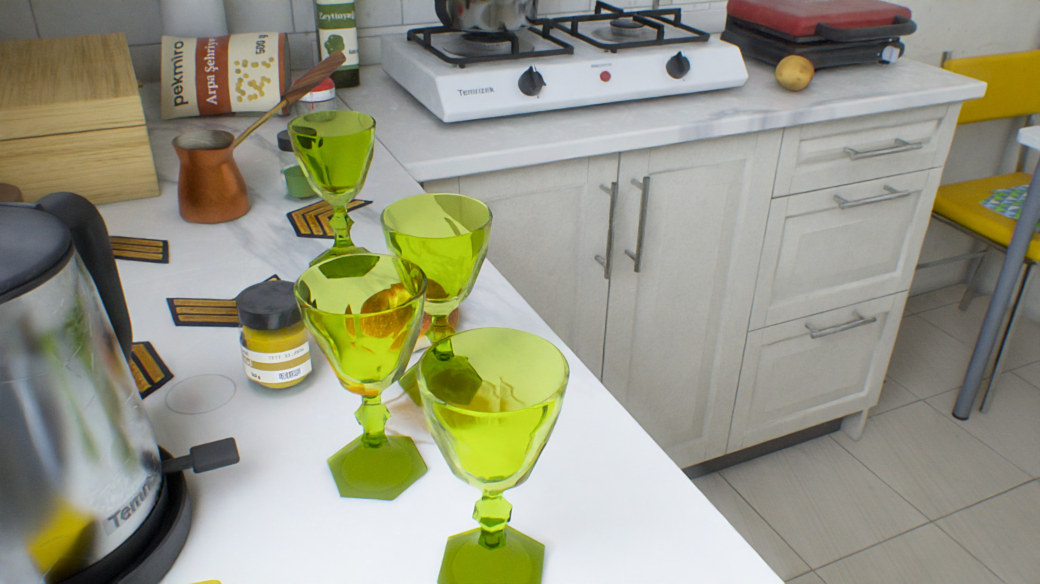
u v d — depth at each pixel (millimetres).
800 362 1790
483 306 821
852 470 1971
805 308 1713
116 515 489
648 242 1459
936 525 1825
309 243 931
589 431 658
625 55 1389
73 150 969
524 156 1219
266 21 1495
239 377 710
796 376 1806
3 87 988
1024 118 2489
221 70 1278
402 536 558
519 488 601
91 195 1000
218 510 575
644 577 533
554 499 592
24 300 423
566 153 1247
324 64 1045
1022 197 2161
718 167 1450
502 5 1308
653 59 1396
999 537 1796
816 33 1541
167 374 708
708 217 1485
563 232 1366
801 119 1417
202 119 1291
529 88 1280
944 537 1792
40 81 1012
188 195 955
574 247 1396
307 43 1542
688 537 563
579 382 714
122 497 492
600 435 654
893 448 2044
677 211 1447
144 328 773
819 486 1921
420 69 1309
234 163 974
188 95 1277
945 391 2256
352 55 1426
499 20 1320
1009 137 2544
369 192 1059
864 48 1619
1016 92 2186
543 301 1411
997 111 2184
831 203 1603
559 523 572
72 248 460
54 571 470
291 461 620
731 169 1463
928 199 1721
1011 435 2097
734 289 1596
